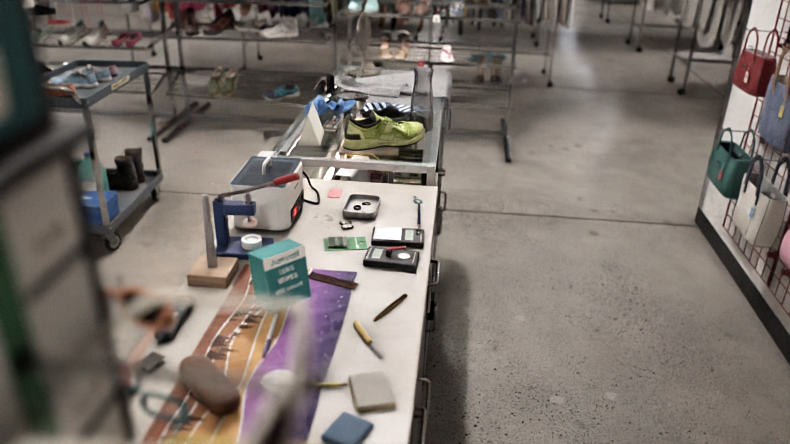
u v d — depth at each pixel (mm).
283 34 4642
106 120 5345
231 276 1482
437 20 4420
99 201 3233
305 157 2031
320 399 1152
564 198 4197
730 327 2969
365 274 1531
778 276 2889
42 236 369
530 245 3623
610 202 4163
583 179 4488
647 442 2323
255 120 5230
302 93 6169
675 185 4445
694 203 4189
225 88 4853
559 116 5756
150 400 1134
